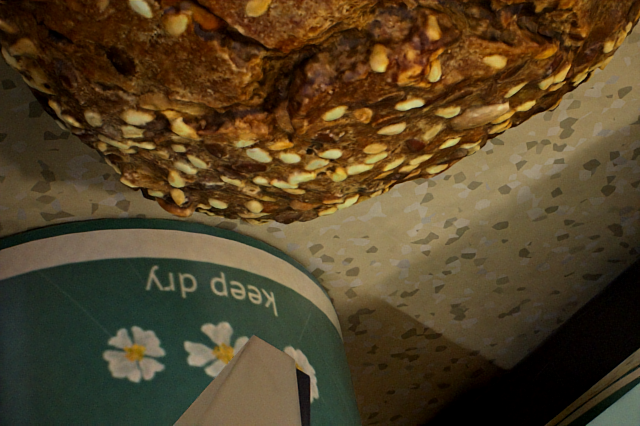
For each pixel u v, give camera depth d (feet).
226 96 0.650
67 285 0.860
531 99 0.718
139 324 0.851
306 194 0.733
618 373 1.014
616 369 1.017
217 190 0.735
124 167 0.726
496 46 0.652
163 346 0.846
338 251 0.987
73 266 0.868
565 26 0.681
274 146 0.680
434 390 1.184
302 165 0.701
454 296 1.070
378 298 1.048
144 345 0.842
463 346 1.135
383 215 0.964
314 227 0.958
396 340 1.104
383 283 1.033
